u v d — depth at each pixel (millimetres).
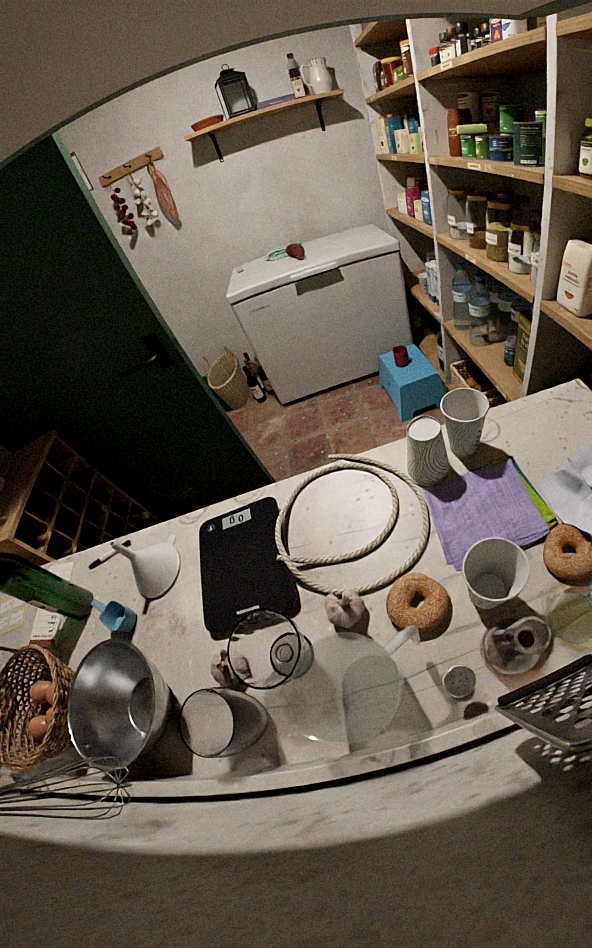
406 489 582
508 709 202
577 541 444
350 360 2049
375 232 1726
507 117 679
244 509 592
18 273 536
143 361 848
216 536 565
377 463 616
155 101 1058
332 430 1971
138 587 520
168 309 1948
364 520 558
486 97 791
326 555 530
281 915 70
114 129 1076
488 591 444
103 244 586
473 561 415
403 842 122
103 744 316
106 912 62
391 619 433
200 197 1523
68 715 314
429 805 168
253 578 504
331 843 137
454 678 325
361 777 303
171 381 928
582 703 123
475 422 515
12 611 530
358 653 426
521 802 127
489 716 297
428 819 145
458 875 80
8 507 624
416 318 2104
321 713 379
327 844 137
